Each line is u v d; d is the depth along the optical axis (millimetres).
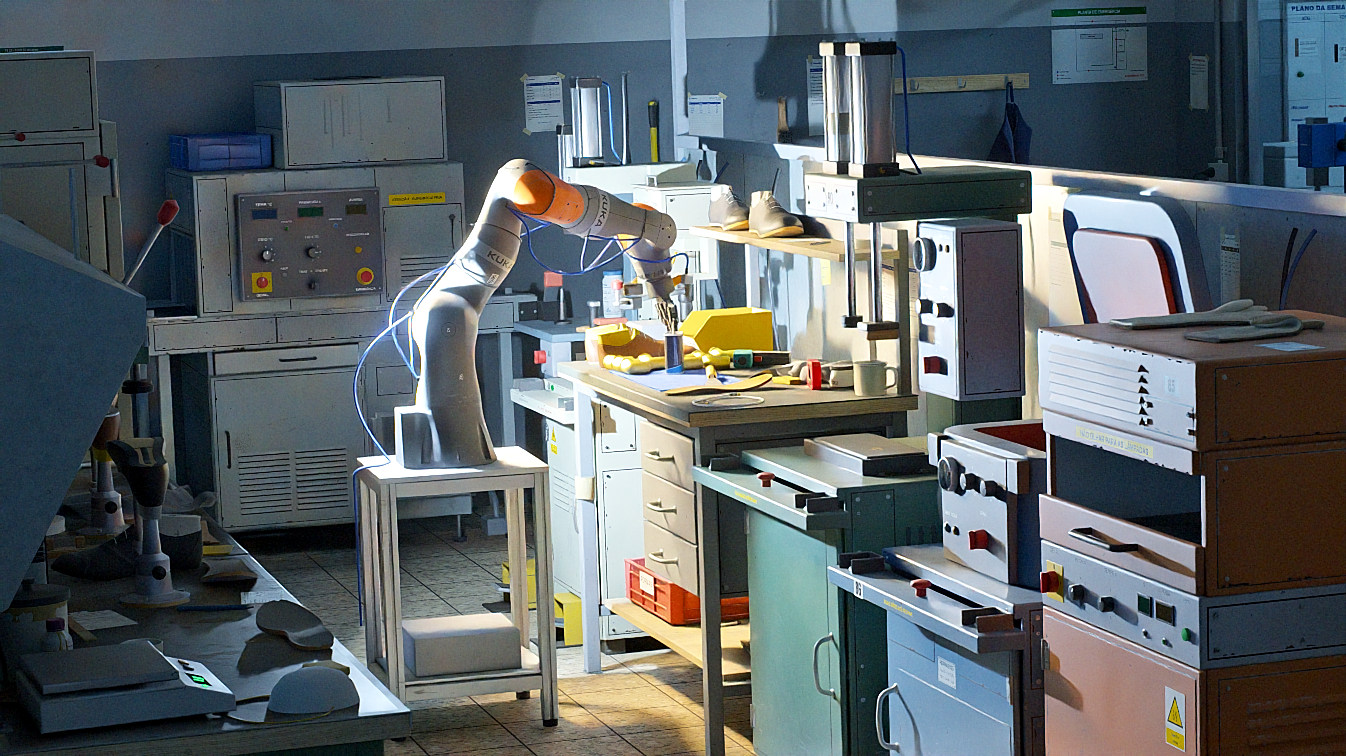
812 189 6826
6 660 4544
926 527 6528
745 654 7561
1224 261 6132
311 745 4233
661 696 8049
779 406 7238
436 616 9243
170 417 10185
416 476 7574
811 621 6670
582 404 8266
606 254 11381
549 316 9456
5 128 6860
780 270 8770
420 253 10381
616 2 11287
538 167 7683
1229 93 11612
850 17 11581
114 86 10748
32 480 4081
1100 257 6056
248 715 4277
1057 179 6836
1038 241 7009
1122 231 5967
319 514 10366
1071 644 5317
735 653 7577
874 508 6485
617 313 9484
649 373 7936
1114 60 11939
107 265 6999
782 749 6924
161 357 10154
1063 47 11865
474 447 7699
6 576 4084
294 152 10269
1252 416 4820
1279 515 4854
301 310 10276
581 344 9212
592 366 8181
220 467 10243
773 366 8037
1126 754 5130
